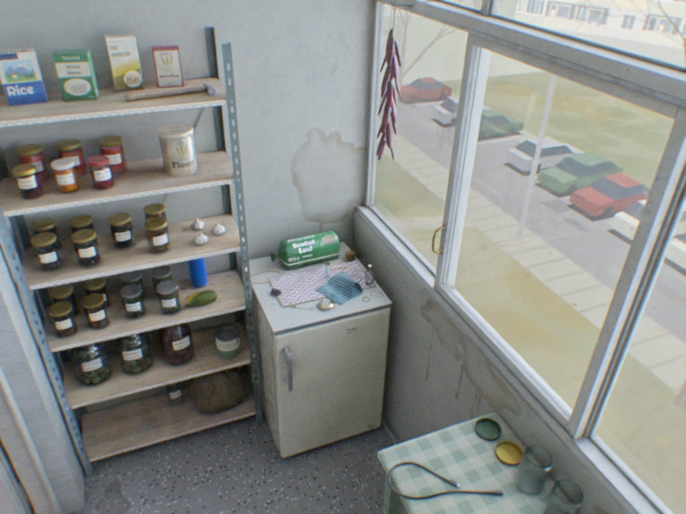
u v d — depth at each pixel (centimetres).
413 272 234.5
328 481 263.2
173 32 208.3
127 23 200.9
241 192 218.2
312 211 273.2
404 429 275.1
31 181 192.0
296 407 253.3
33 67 182.9
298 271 262.2
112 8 196.7
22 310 207.9
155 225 218.2
